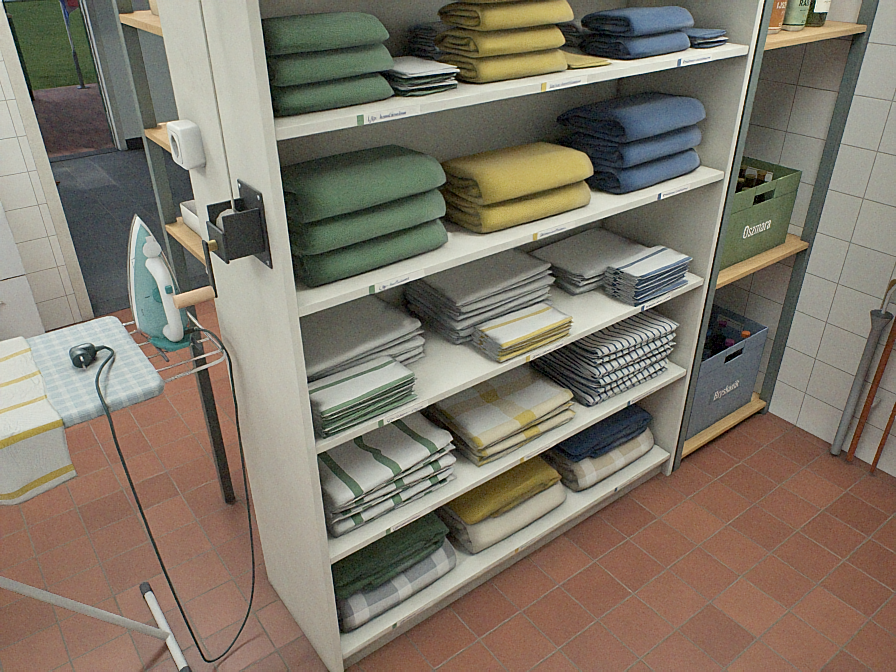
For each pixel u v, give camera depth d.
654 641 1.926
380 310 1.775
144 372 1.481
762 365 2.765
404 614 1.890
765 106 2.437
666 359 2.241
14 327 2.768
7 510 2.378
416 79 1.318
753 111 2.477
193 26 1.216
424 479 1.764
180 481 2.493
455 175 1.600
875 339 2.309
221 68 1.174
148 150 1.796
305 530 1.626
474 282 1.833
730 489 2.431
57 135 6.508
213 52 1.180
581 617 1.994
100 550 2.224
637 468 2.377
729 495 2.406
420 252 1.473
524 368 2.138
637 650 1.903
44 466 1.361
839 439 2.518
